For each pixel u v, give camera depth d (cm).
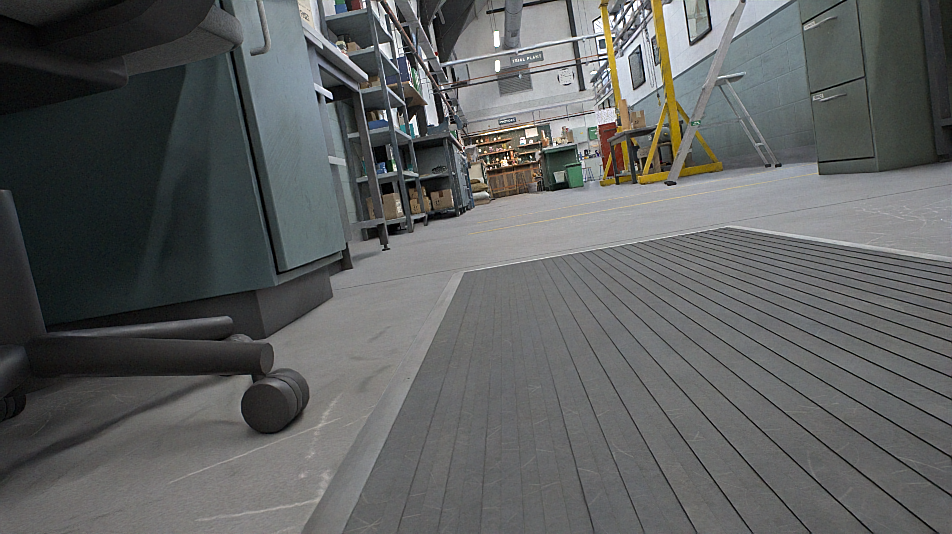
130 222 107.0
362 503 39.1
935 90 224.1
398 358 76.9
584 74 2164.8
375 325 102.7
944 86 222.7
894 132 234.4
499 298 105.6
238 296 108.4
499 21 2160.9
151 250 107.3
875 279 72.2
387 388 64.2
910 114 233.4
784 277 82.1
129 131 105.2
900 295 63.3
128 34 55.1
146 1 51.9
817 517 29.0
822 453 35.0
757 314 66.4
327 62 242.1
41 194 107.3
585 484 36.2
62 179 106.8
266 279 106.7
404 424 52.1
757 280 83.2
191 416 67.4
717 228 147.6
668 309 75.9
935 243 87.6
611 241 164.1
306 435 54.6
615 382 52.8
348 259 225.8
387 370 72.1
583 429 44.1
